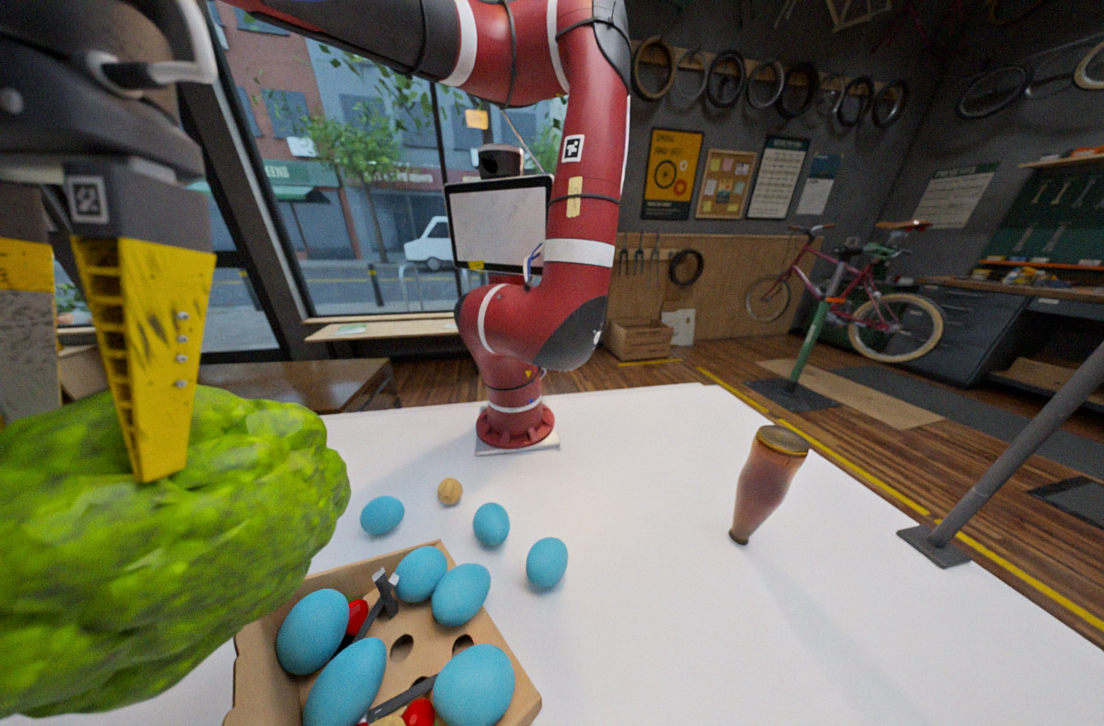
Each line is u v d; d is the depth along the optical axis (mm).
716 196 2830
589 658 343
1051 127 2312
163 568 108
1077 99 2203
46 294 116
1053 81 2289
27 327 112
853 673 334
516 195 483
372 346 2719
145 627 111
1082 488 1491
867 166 3065
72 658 99
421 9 283
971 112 2681
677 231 2904
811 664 340
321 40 259
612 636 362
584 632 365
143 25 100
